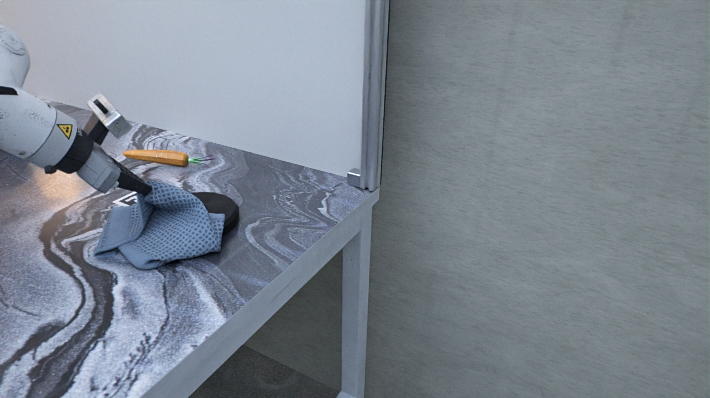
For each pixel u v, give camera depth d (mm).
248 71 987
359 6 811
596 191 838
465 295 1074
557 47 774
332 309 1319
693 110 716
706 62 683
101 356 547
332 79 897
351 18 827
